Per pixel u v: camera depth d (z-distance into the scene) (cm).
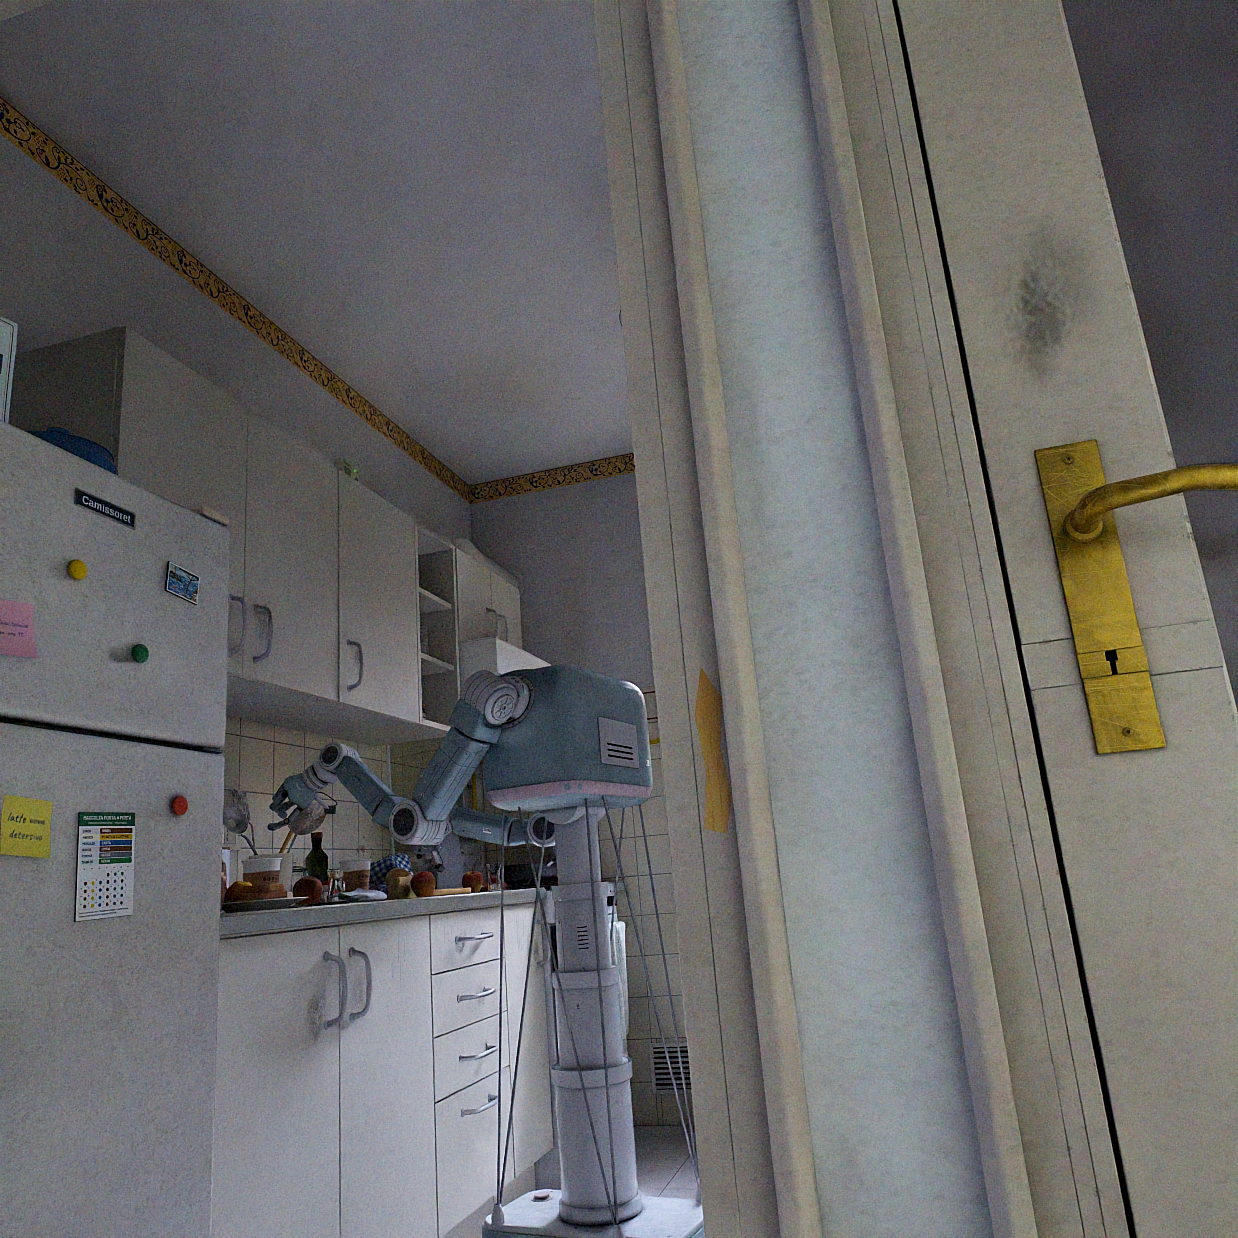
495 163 256.6
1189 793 60.3
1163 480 58.9
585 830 218.1
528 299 316.9
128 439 198.8
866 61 78.4
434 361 349.1
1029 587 65.8
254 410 300.5
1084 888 60.7
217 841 162.8
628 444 428.2
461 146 249.9
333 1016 194.6
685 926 66.9
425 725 305.8
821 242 77.2
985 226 72.6
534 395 378.9
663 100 82.1
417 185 262.3
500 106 238.2
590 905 212.8
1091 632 63.7
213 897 159.9
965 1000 60.4
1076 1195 57.0
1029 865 61.6
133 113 231.5
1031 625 65.2
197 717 162.6
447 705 331.5
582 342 344.6
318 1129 184.8
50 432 157.6
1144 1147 56.8
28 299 222.5
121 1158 134.9
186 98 228.5
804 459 73.4
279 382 316.1
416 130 243.5
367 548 286.5
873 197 75.5
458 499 442.1
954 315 73.3
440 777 203.8
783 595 71.5
